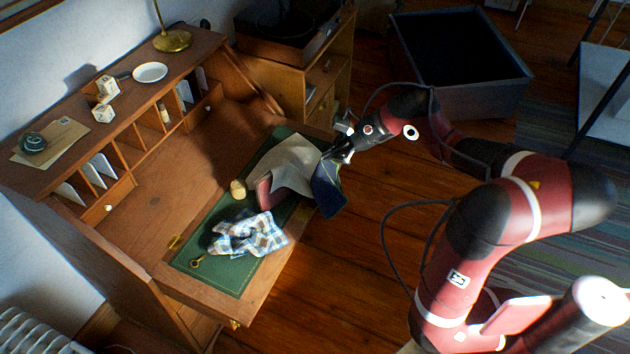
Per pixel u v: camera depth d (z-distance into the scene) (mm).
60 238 1162
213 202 1268
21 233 1208
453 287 669
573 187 569
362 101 2801
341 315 1792
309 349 1695
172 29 1435
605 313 607
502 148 762
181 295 1091
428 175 2347
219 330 1652
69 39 1144
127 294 1327
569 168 596
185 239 1177
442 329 778
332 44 2305
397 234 2076
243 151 1418
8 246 1183
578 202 563
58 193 1186
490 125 2640
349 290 1871
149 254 1144
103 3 1205
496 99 2452
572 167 596
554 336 698
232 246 1141
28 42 1043
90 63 1232
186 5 1533
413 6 3737
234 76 1505
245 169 1361
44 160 1000
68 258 1339
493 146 790
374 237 2063
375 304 1827
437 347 831
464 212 599
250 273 1106
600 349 1694
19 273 1247
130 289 1241
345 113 995
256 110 1568
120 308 1627
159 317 1367
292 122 1522
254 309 1039
